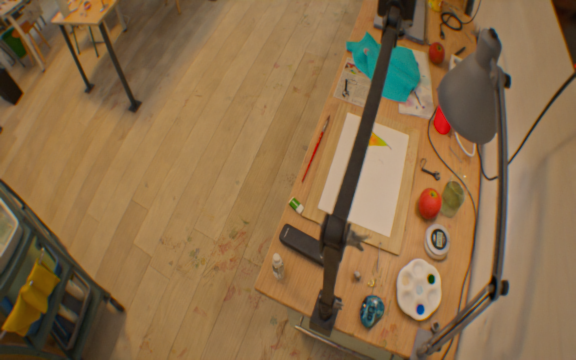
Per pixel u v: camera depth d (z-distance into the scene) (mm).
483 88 457
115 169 2017
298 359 1435
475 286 715
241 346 1481
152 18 2800
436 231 796
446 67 1099
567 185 369
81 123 2270
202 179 1922
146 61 2494
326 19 2517
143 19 2821
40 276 916
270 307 1560
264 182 1880
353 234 338
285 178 1880
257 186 1871
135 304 1597
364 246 826
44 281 935
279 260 738
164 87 2317
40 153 2196
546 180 437
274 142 1999
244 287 1615
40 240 960
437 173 895
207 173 1938
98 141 2152
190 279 1651
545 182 439
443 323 707
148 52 2548
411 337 706
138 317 1563
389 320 733
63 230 1833
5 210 970
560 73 437
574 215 341
